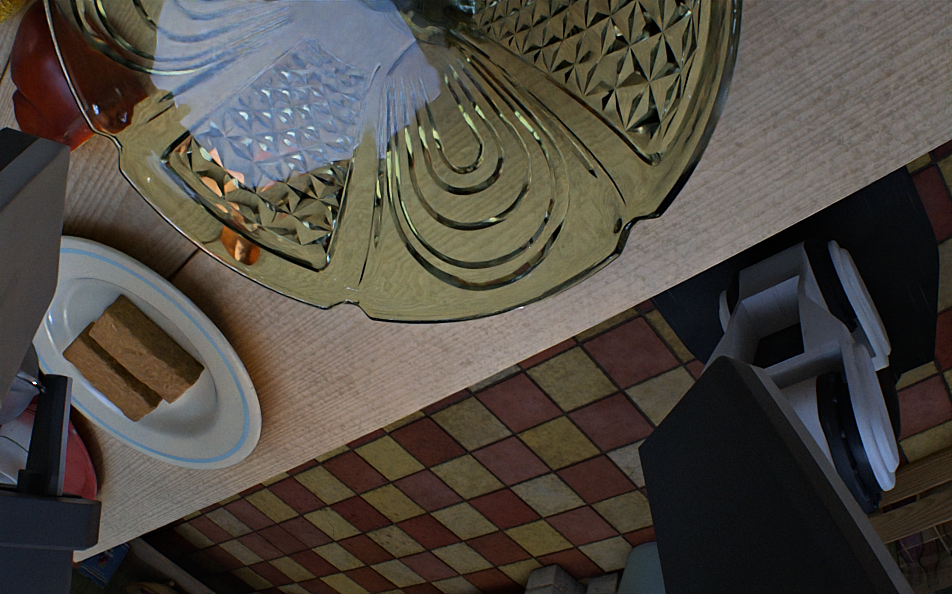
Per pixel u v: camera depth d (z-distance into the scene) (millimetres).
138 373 490
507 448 1697
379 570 2294
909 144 271
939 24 235
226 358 456
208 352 461
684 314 1106
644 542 1804
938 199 1015
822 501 63
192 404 532
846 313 832
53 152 58
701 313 1095
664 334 1354
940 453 1329
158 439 559
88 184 422
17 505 273
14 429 588
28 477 298
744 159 301
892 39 246
